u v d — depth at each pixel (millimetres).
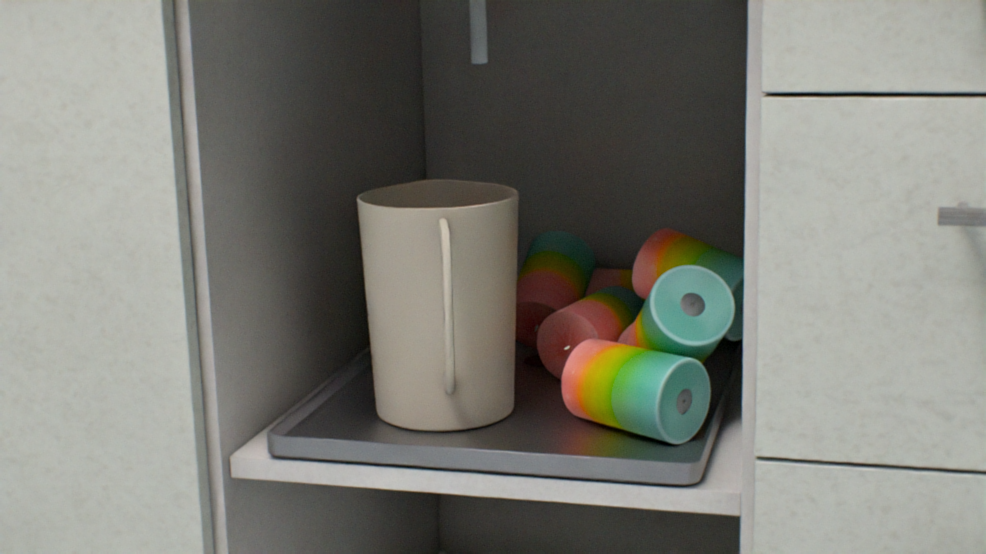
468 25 1562
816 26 919
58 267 1104
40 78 1071
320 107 1302
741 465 1020
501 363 1176
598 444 1131
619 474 1055
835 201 941
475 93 1577
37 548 1169
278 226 1221
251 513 1187
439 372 1153
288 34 1227
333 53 1328
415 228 1122
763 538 1006
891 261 940
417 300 1139
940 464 962
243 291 1158
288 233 1242
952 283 933
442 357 1149
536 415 1204
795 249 955
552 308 1355
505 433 1162
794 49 926
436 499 1694
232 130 1128
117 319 1101
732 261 1212
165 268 1080
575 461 1062
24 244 1107
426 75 1587
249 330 1171
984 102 903
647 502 1057
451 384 1106
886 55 912
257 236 1180
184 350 1092
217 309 1113
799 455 986
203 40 1074
